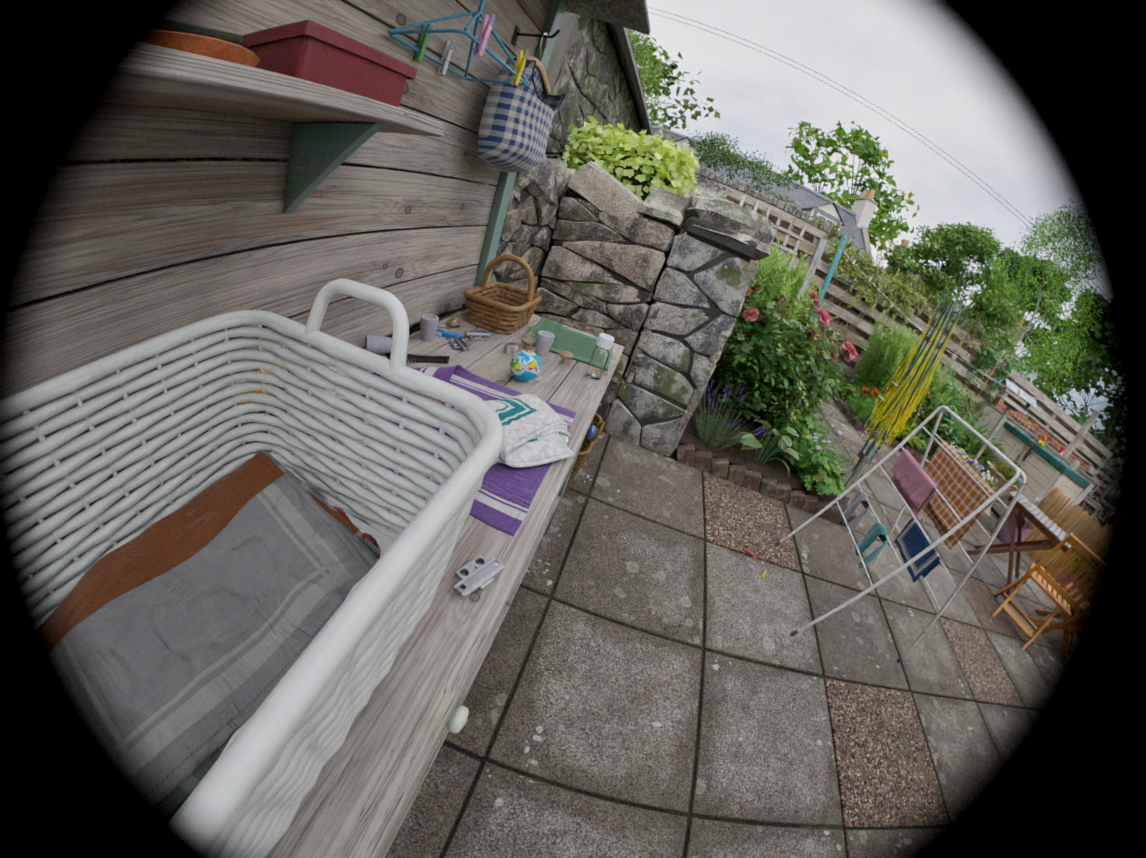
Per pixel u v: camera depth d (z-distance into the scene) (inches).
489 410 12.13
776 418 95.14
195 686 6.19
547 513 20.24
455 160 29.43
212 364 12.55
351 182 20.10
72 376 6.75
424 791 25.27
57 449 6.56
